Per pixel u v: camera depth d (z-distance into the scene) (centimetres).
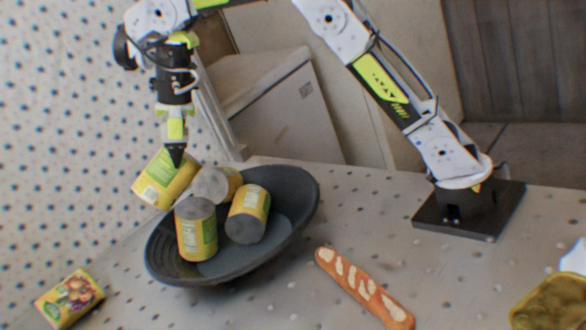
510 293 63.2
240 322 76.3
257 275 85.1
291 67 178.6
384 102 70.2
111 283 99.6
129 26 71.2
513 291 63.3
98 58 106.1
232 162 131.1
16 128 95.7
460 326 61.6
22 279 98.9
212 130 128.2
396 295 69.8
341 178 103.7
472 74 247.9
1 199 94.9
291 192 98.1
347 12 64.8
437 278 69.9
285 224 95.5
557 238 68.4
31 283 100.2
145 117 115.3
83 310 90.8
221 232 101.3
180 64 74.5
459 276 68.8
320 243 86.7
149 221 118.0
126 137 112.4
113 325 87.1
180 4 68.5
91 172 107.2
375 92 69.6
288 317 73.6
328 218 92.5
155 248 93.3
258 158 127.4
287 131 180.1
